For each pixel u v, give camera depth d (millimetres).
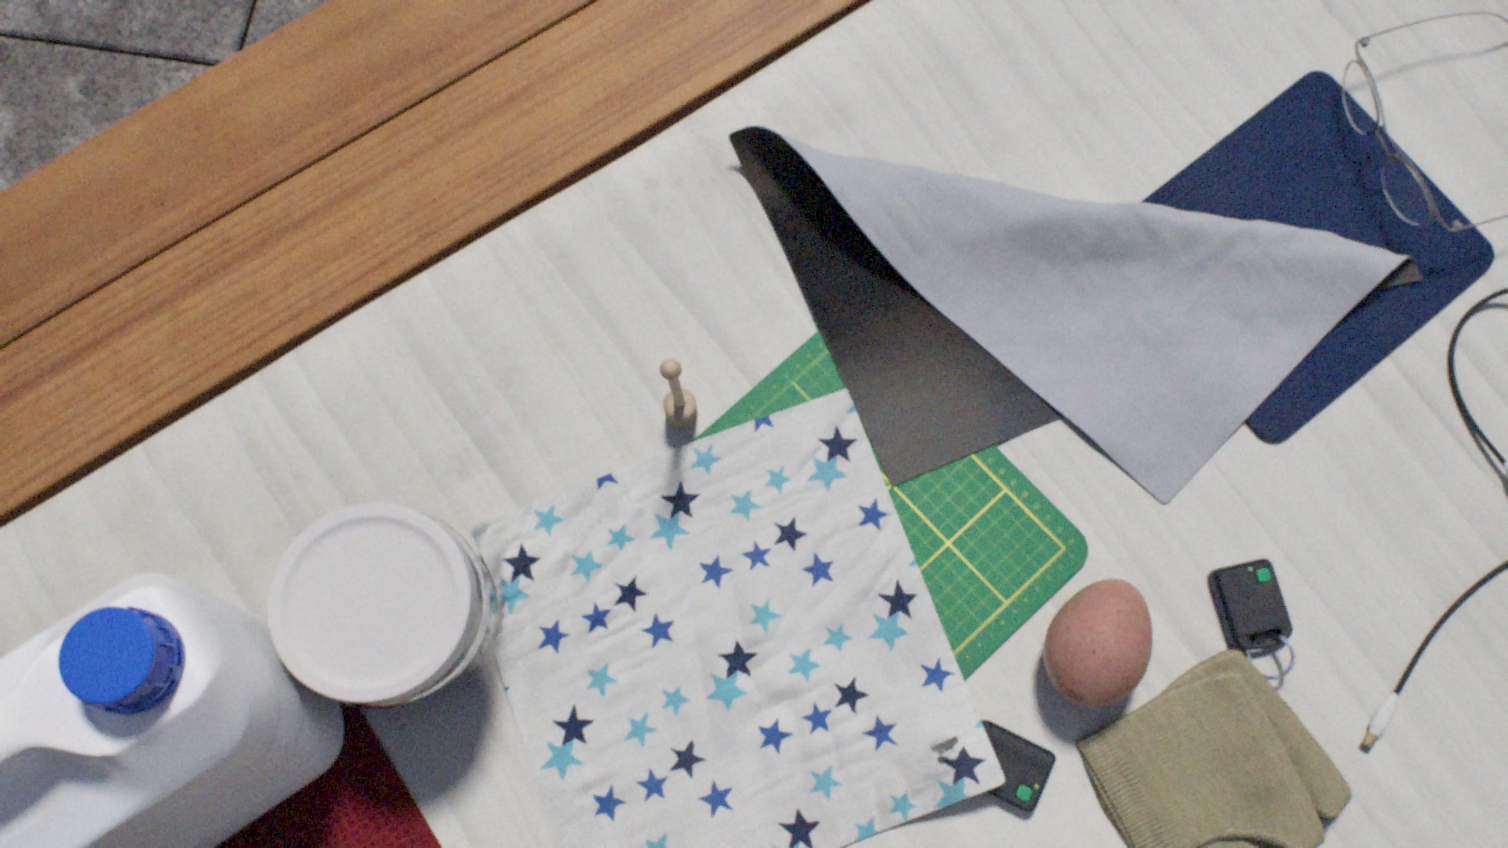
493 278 826
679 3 1209
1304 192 853
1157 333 828
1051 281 833
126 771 594
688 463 806
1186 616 794
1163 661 788
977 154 858
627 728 770
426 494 802
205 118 1176
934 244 829
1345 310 827
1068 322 831
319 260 1148
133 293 1138
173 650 586
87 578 782
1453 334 834
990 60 868
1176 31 881
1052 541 800
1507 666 790
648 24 1204
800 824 759
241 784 671
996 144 860
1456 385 825
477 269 829
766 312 833
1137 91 871
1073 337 829
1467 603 798
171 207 1157
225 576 788
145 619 578
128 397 1118
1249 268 828
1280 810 744
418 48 1195
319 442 800
